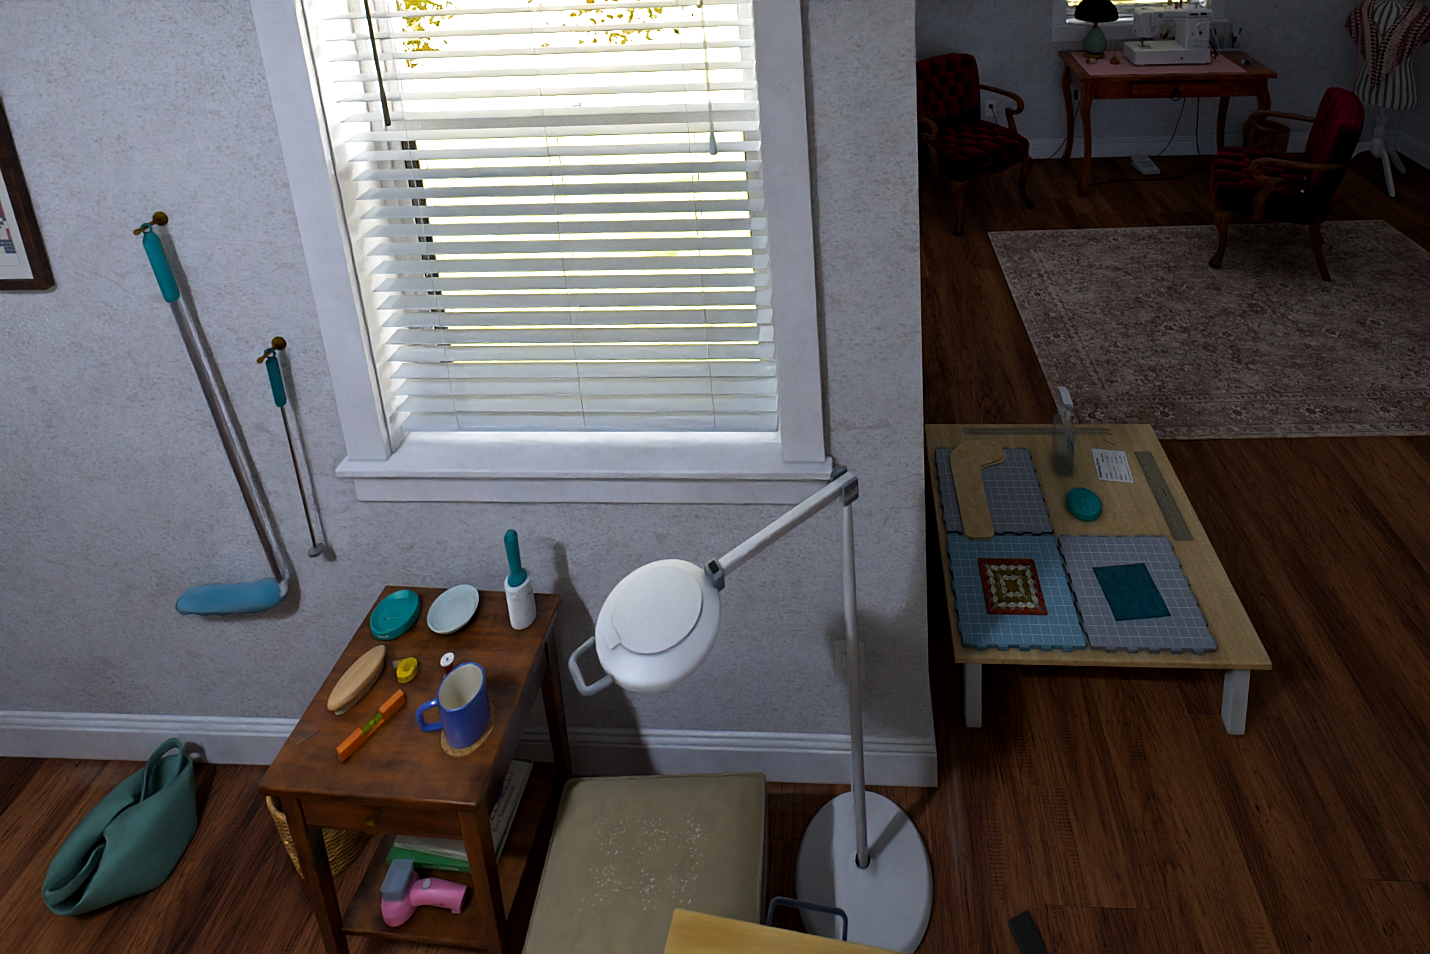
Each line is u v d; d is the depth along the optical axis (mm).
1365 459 2644
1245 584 2243
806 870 1656
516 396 1737
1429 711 1908
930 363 3228
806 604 1734
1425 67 4669
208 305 1652
